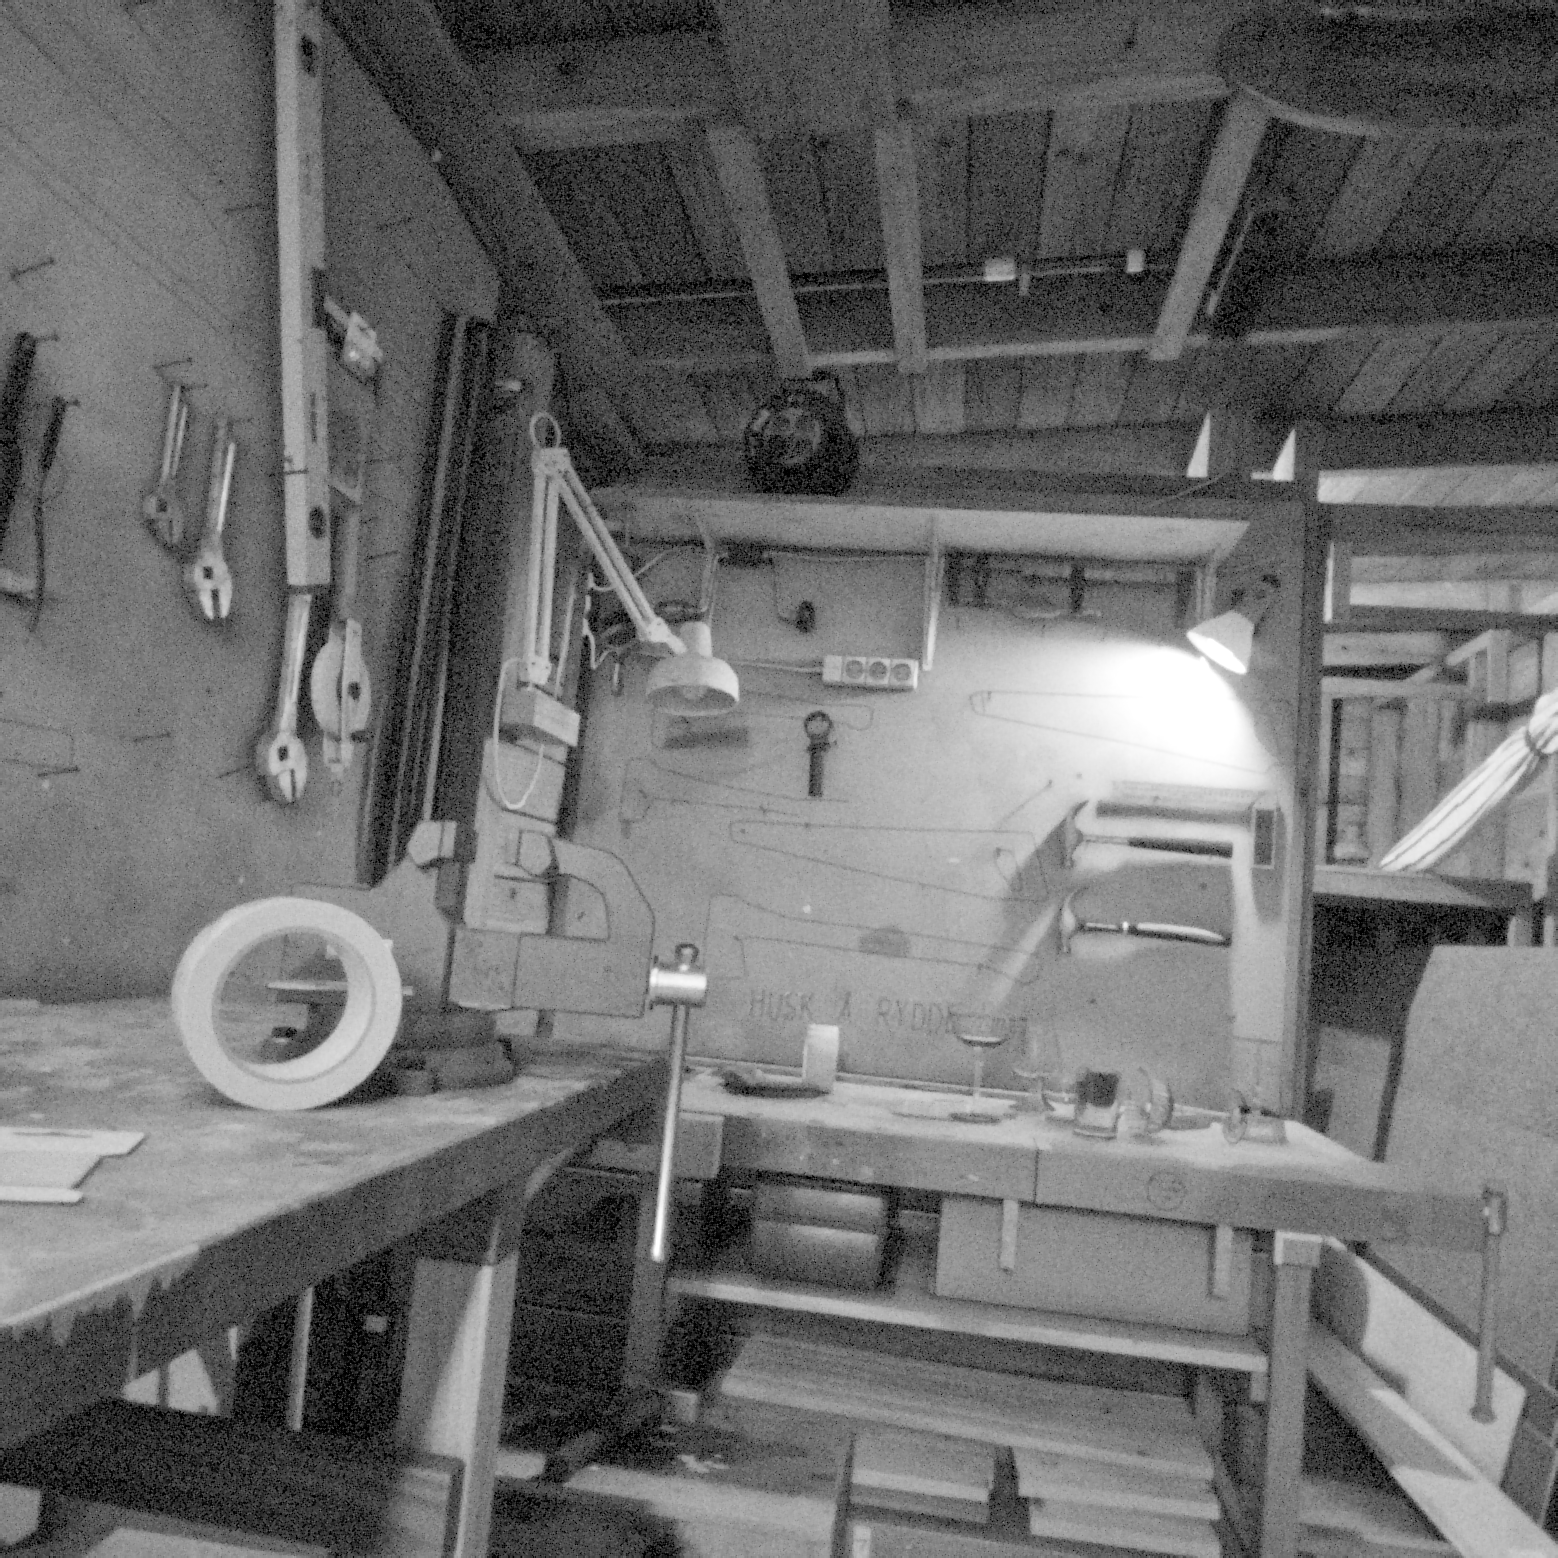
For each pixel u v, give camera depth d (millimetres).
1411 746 4661
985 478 2503
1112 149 1778
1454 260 2029
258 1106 628
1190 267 1826
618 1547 1653
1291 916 2308
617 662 2525
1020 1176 1685
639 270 2131
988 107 1512
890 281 1877
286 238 1190
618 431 2422
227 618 1185
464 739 1882
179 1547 1011
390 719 1536
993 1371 2304
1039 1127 1892
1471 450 2628
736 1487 1445
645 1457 1503
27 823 948
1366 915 4724
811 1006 2420
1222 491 2430
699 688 2198
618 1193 2441
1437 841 3409
